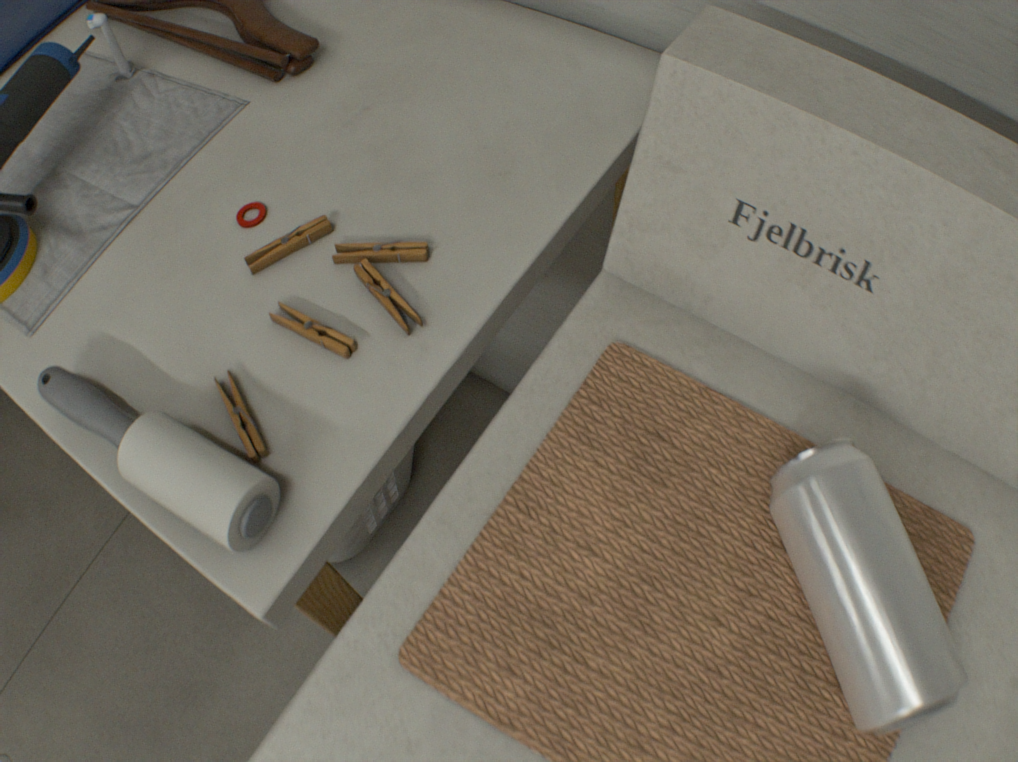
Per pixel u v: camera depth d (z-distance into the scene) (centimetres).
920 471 46.0
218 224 59.6
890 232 41.6
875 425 47.7
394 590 43.3
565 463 46.5
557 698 39.9
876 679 34.5
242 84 68.5
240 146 64.0
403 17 72.6
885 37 54.2
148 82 69.6
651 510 45.0
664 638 41.3
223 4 73.2
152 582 135.4
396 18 72.6
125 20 75.0
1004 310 40.0
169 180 62.4
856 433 47.4
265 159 63.0
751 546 43.8
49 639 129.0
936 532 43.6
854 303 45.3
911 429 47.4
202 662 128.3
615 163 62.3
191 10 76.3
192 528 47.1
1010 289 39.2
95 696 124.1
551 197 59.8
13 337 54.9
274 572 45.8
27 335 54.9
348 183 61.1
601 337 51.1
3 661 126.2
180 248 58.5
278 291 56.0
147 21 72.0
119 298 56.3
